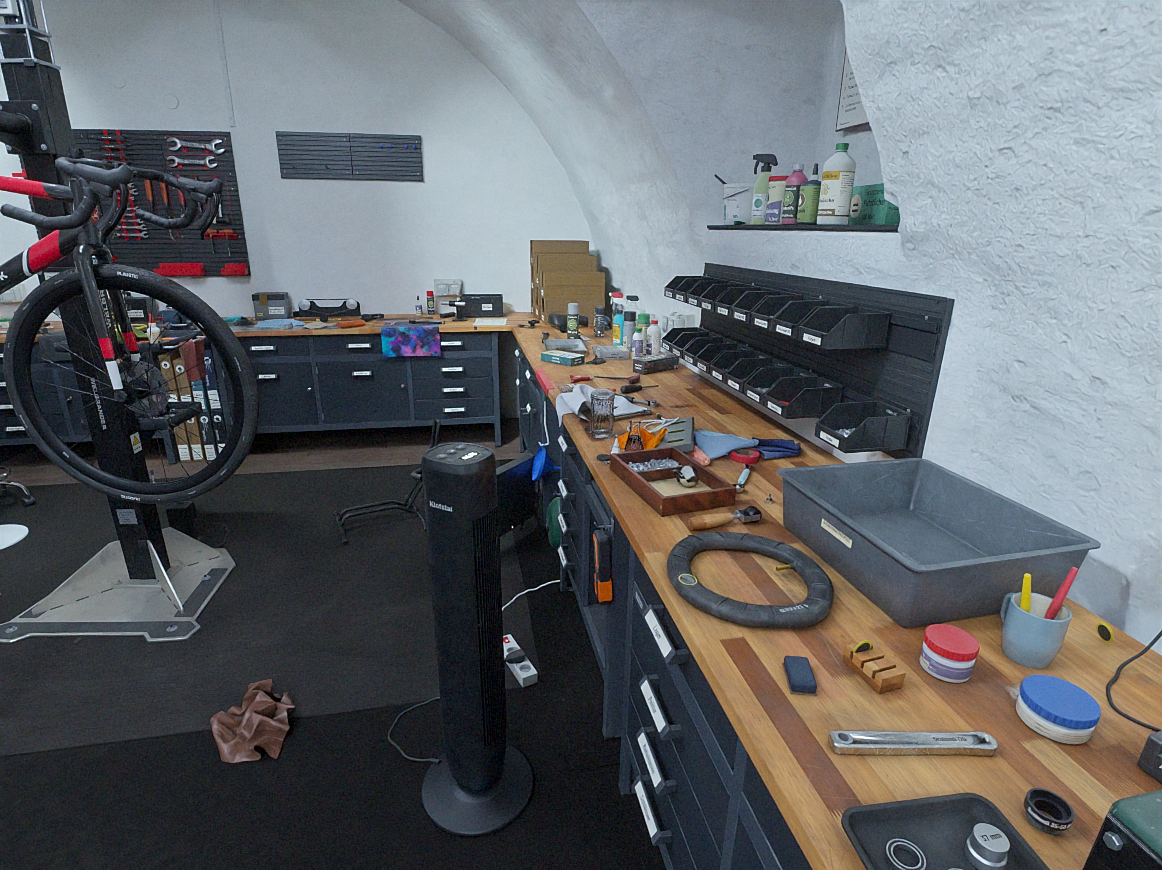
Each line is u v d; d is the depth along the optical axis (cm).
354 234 425.1
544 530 301.8
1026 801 65.1
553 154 432.8
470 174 426.9
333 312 416.3
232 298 423.2
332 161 405.2
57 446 174.6
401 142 409.4
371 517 318.6
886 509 136.8
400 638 224.9
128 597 244.1
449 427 465.1
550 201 442.8
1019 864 59.9
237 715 184.9
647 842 150.8
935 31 102.5
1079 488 108.8
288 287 428.0
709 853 101.4
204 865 142.4
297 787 163.6
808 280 180.0
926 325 133.2
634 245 346.2
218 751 174.3
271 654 215.1
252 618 234.7
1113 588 105.7
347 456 403.8
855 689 84.5
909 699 82.7
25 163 199.5
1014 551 113.3
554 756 175.2
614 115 273.2
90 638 220.9
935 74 108.0
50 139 196.3
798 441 185.2
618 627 168.9
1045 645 86.4
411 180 418.9
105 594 245.7
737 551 121.1
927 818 64.9
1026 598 86.6
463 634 139.8
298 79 388.8
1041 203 99.5
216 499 336.6
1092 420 103.3
